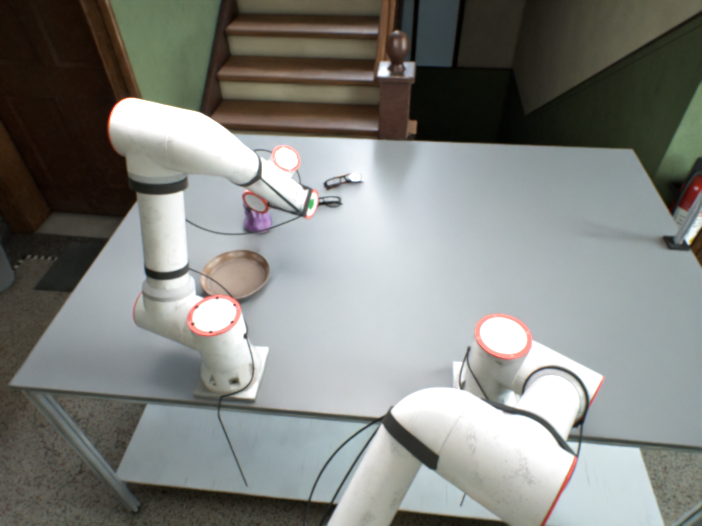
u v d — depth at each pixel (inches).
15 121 108.18
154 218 39.42
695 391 46.36
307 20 126.59
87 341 51.99
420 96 247.08
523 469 23.06
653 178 88.85
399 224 65.08
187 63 108.28
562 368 36.37
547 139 161.34
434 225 64.80
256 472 67.84
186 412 74.66
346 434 71.61
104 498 74.42
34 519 72.43
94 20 81.81
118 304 55.72
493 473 23.43
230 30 123.01
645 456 77.52
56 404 53.20
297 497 65.33
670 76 85.53
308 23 124.92
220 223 65.94
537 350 39.35
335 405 46.01
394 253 61.01
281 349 50.77
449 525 70.78
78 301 56.17
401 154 77.64
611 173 72.73
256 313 54.36
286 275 58.57
